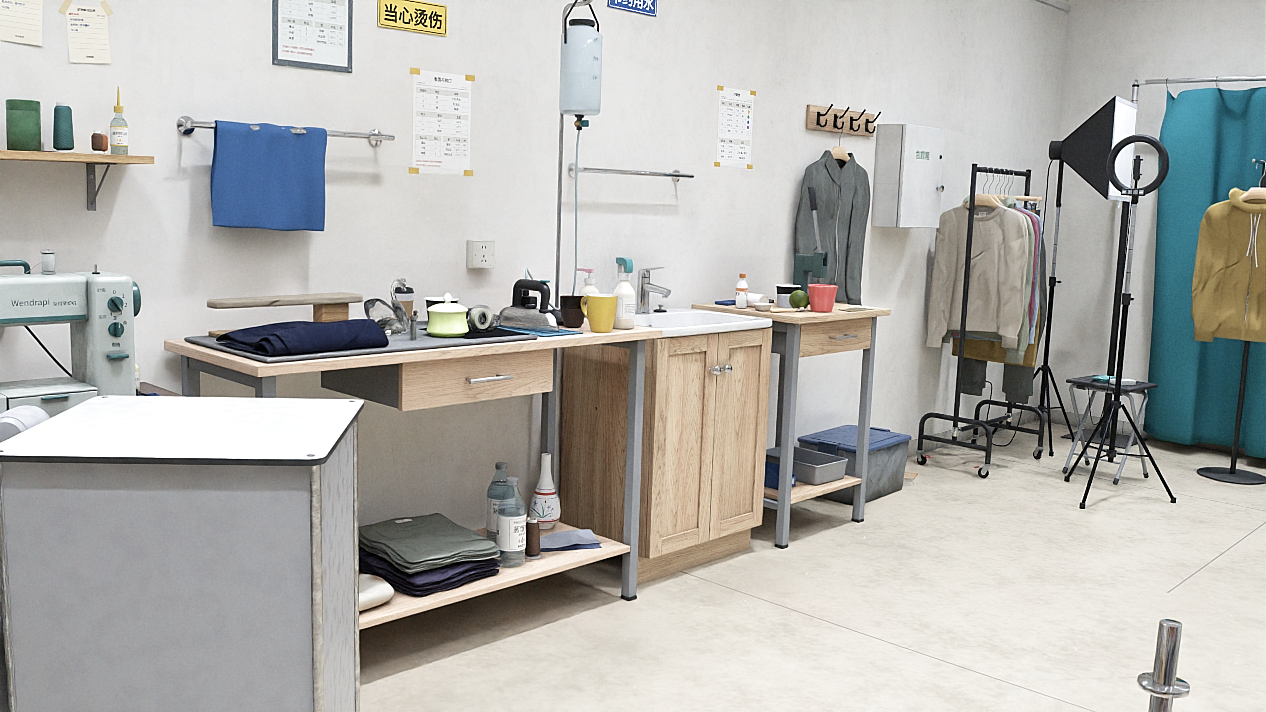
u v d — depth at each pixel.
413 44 3.148
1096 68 6.157
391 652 2.945
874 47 4.846
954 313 5.262
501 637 3.076
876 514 4.439
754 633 3.167
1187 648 3.129
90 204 2.558
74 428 1.579
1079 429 5.242
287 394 2.996
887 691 2.807
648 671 2.887
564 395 3.705
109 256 2.608
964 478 5.081
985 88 5.627
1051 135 6.262
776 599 3.447
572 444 3.695
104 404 1.759
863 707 2.713
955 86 5.401
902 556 3.911
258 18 2.803
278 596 1.493
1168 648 1.007
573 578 3.577
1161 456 5.672
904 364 5.361
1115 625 3.298
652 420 3.428
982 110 5.630
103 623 1.473
